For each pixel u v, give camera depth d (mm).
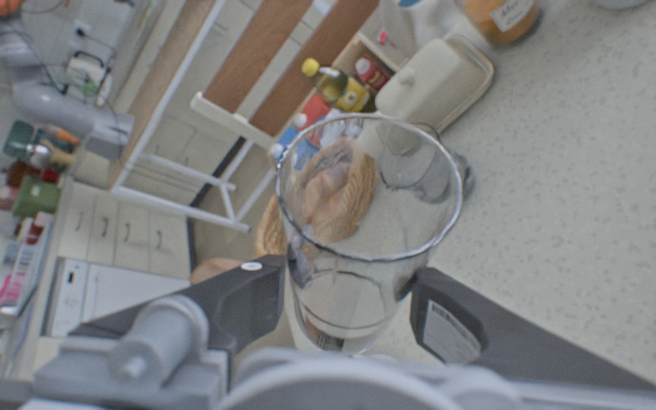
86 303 1889
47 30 2288
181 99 2243
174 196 2732
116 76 2083
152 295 2165
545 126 417
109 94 2081
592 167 371
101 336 92
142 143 1677
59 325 1732
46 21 2256
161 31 1957
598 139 374
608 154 364
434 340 135
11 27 1545
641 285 318
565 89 413
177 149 2470
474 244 435
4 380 86
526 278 384
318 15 2142
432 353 137
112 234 2275
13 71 1552
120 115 1781
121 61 2122
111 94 2082
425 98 486
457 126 501
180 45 1566
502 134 451
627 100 366
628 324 316
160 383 73
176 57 1552
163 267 2350
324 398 51
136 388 74
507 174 431
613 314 325
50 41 2332
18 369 1535
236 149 2695
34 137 2496
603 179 361
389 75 938
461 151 485
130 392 74
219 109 1069
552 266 370
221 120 1091
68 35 2339
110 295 2000
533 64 449
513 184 423
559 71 424
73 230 2122
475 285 419
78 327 95
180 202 2788
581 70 407
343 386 54
